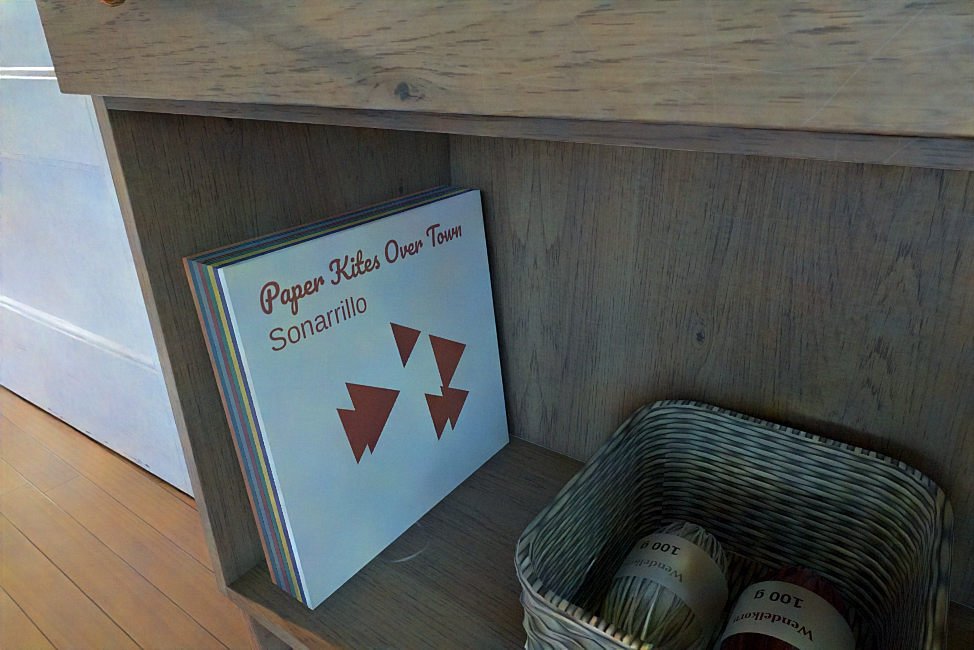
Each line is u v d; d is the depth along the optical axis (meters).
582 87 0.201
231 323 0.475
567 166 0.633
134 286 0.828
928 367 0.507
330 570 0.574
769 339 0.574
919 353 0.507
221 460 0.555
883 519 0.509
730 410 0.620
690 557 0.497
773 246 0.544
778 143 0.191
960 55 0.146
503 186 0.687
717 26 0.173
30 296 1.068
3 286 1.123
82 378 1.033
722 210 0.559
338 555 0.580
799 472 0.544
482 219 0.697
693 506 0.613
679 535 0.522
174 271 0.482
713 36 0.174
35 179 0.902
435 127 0.265
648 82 0.189
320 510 0.556
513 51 0.211
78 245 0.899
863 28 0.154
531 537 0.431
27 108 0.815
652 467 0.601
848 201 0.500
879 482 0.507
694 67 0.180
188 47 0.314
